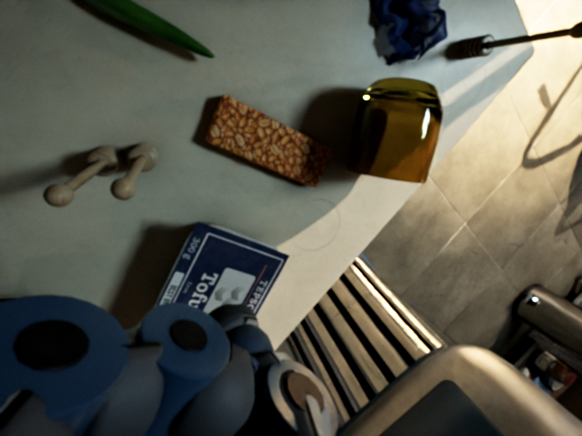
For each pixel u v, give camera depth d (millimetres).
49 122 227
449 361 424
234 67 254
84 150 240
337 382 555
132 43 227
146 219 274
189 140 263
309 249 344
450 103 337
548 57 1556
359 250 368
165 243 287
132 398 51
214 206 290
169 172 266
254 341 101
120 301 293
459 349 438
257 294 288
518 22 330
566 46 1569
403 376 470
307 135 296
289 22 256
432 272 1840
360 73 292
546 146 1783
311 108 288
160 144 256
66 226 255
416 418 389
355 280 673
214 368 62
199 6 232
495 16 318
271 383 86
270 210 311
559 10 1477
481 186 1722
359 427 432
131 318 303
